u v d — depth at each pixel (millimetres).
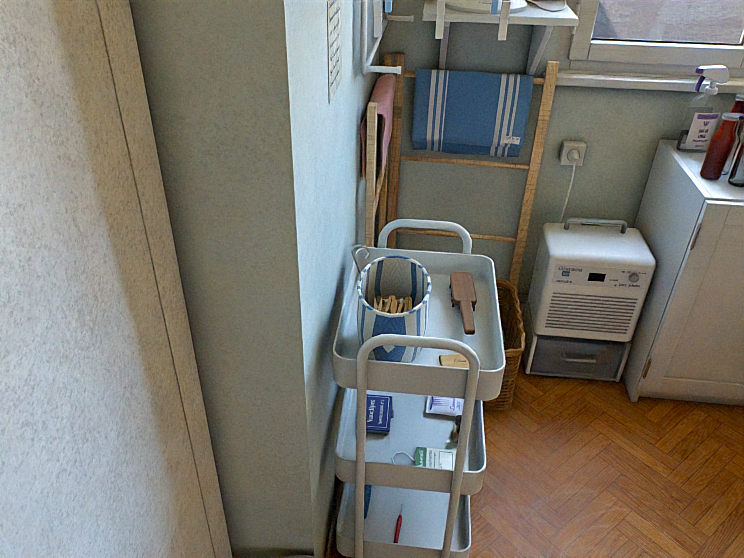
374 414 1442
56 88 578
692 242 1660
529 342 2101
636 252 1874
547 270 1907
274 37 715
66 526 654
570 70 1914
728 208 1601
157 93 770
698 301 1778
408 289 1283
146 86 767
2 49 502
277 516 1241
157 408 868
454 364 1185
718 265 1706
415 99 1912
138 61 728
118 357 741
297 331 961
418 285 1249
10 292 535
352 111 1373
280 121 772
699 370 1916
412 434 1415
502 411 1993
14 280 539
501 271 2316
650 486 1757
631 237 1951
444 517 1551
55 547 636
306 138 878
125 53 696
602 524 1653
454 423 1424
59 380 620
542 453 1851
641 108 1924
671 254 1800
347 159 1350
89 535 704
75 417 655
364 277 1211
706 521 1665
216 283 927
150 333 826
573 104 1941
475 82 1864
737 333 1823
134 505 818
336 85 1106
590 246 1900
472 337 1273
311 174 938
